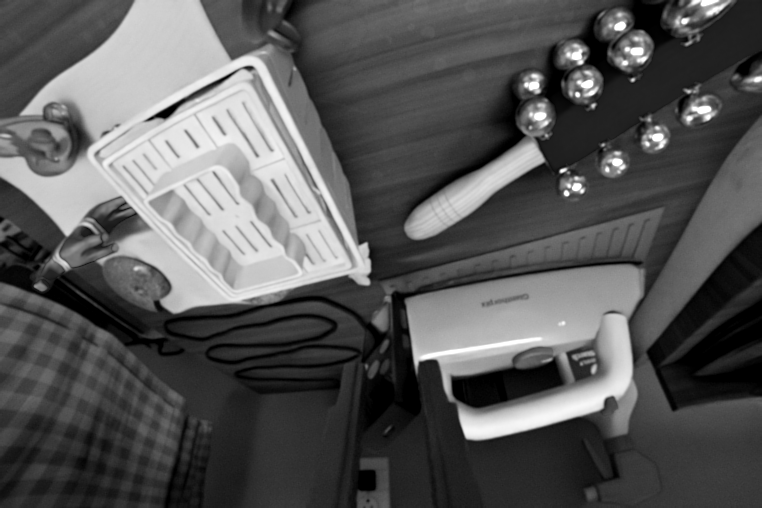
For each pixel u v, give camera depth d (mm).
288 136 138
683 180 224
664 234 277
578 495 360
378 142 212
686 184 227
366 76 178
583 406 237
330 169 183
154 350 816
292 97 142
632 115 152
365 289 342
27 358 258
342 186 206
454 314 301
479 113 195
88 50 150
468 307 300
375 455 492
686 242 274
